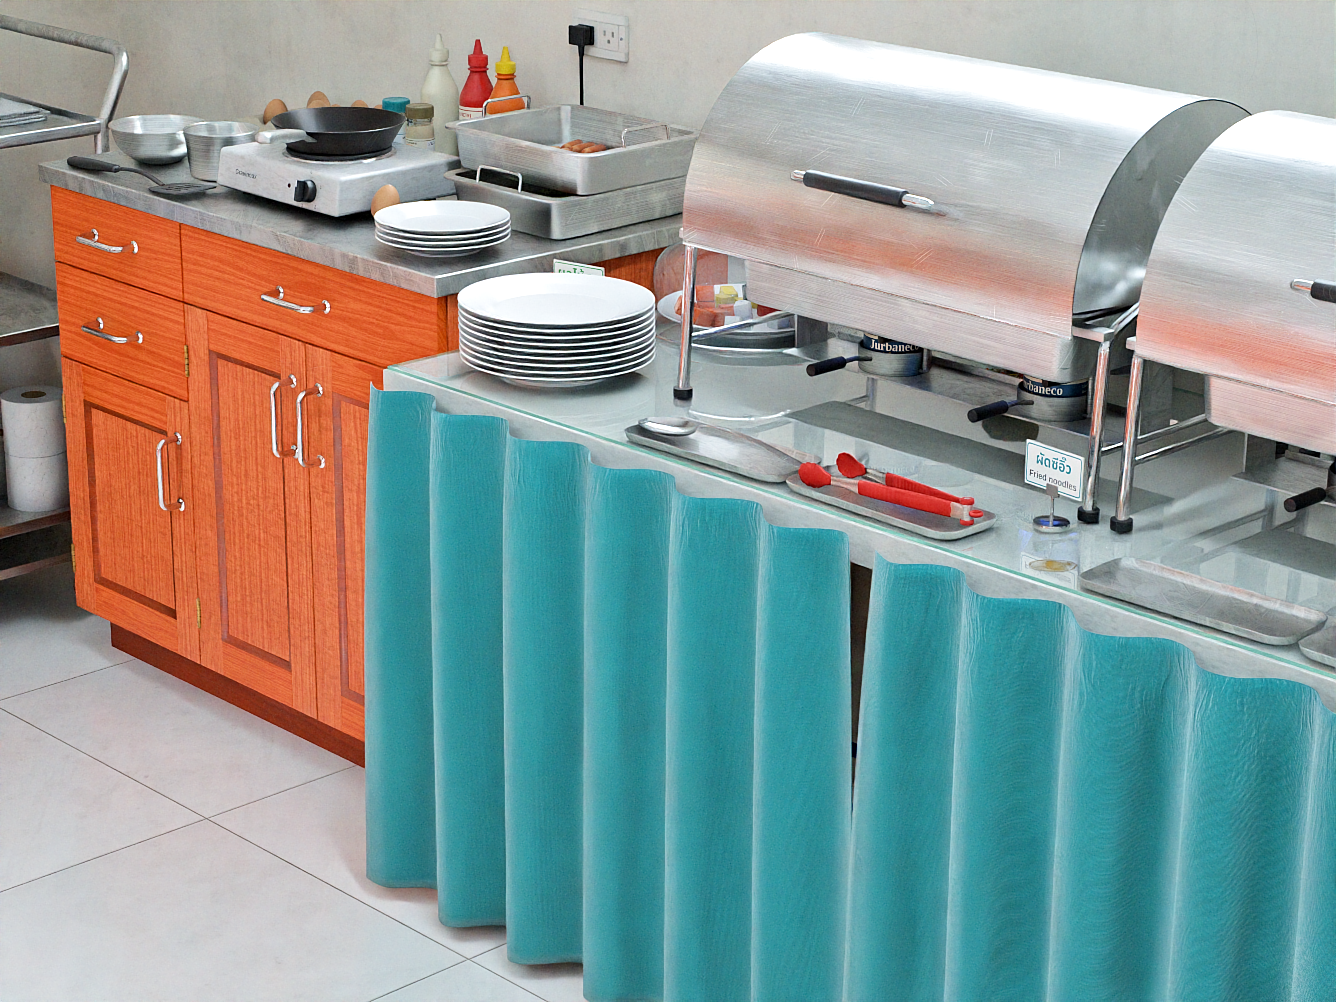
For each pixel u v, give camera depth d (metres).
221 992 3.680
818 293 3.447
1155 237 3.176
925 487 3.178
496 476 3.601
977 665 2.994
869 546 3.161
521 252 3.970
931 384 3.523
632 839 3.529
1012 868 3.073
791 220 3.381
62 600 5.030
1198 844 2.826
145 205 4.309
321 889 3.962
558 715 3.591
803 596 3.201
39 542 4.902
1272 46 3.478
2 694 4.620
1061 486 3.125
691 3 4.192
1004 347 3.251
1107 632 2.936
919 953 3.225
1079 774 2.919
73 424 4.628
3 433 4.864
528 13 4.460
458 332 3.902
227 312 4.234
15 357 5.322
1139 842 2.942
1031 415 3.387
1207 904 2.840
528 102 4.281
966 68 3.365
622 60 4.314
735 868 3.426
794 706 3.244
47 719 4.524
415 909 3.906
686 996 3.475
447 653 3.675
